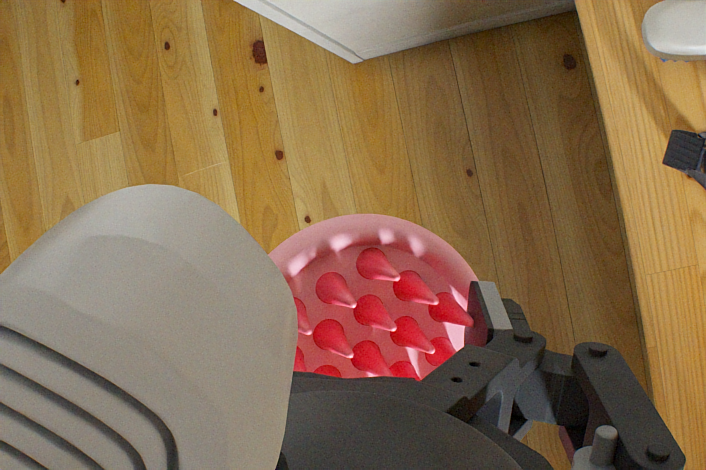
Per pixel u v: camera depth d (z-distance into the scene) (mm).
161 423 64
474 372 182
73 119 1658
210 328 62
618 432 170
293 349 74
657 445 162
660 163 559
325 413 123
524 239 1425
